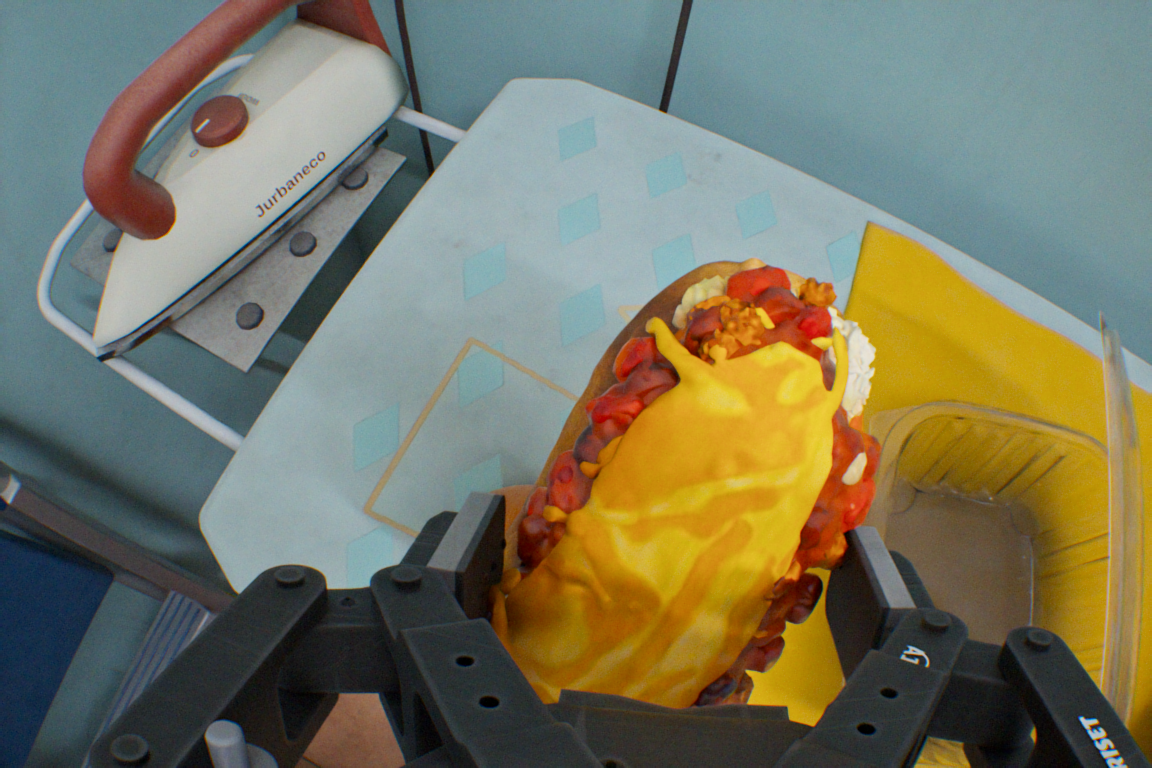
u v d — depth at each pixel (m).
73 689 0.727
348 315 0.418
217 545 0.364
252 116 0.406
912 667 0.097
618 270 0.437
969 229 0.500
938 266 0.449
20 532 0.533
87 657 0.743
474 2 0.534
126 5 0.448
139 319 0.399
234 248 0.421
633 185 0.461
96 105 0.475
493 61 0.586
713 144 0.478
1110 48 0.320
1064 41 0.335
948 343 0.429
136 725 0.078
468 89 0.631
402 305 0.422
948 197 0.486
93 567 0.589
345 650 0.118
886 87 0.436
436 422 0.396
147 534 0.798
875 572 0.137
